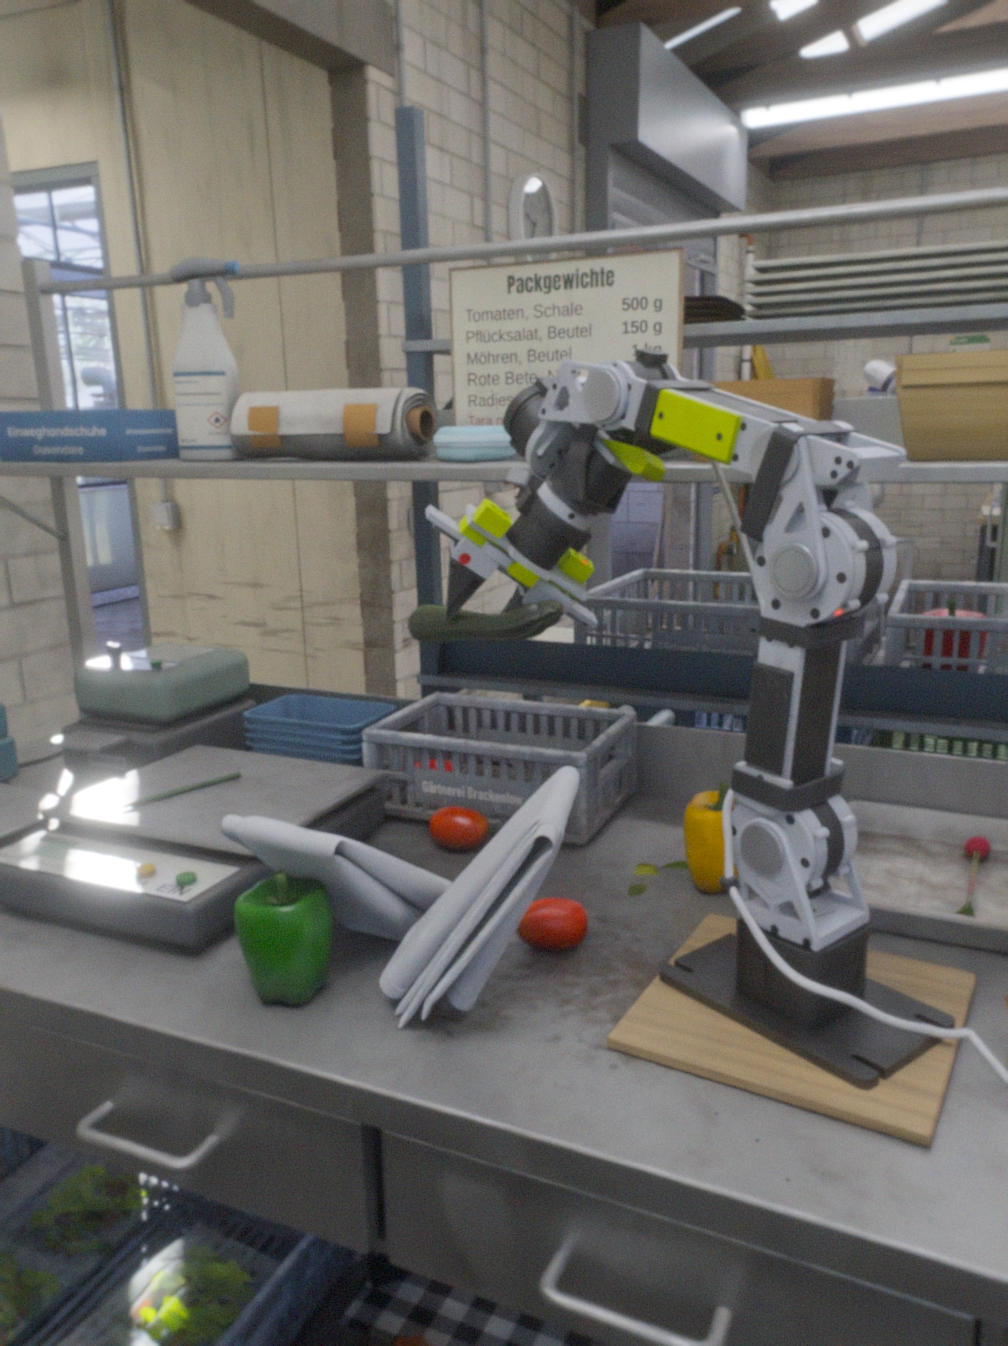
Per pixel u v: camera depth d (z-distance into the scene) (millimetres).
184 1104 929
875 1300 687
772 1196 701
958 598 1599
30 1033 998
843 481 822
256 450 1394
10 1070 1023
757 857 855
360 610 3049
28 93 3137
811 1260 689
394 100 2701
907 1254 660
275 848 920
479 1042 874
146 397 3205
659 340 1270
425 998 942
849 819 854
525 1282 809
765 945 848
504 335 1352
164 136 2974
